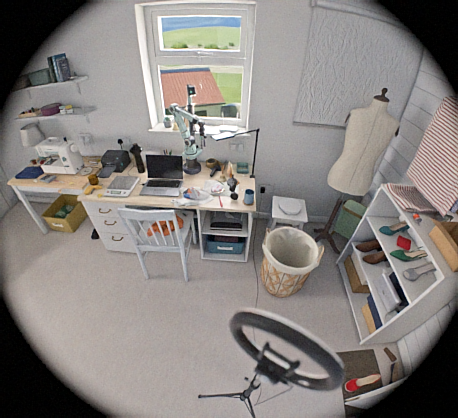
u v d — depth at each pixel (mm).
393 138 1854
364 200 2312
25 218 2435
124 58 1587
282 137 1959
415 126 1570
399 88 1571
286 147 2020
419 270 1249
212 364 1445
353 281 1863
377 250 1817
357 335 1604
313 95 1684
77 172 1904
